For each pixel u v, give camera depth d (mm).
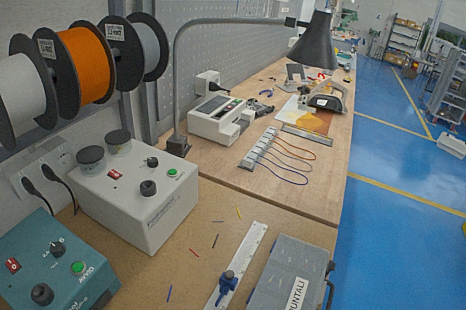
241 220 696
